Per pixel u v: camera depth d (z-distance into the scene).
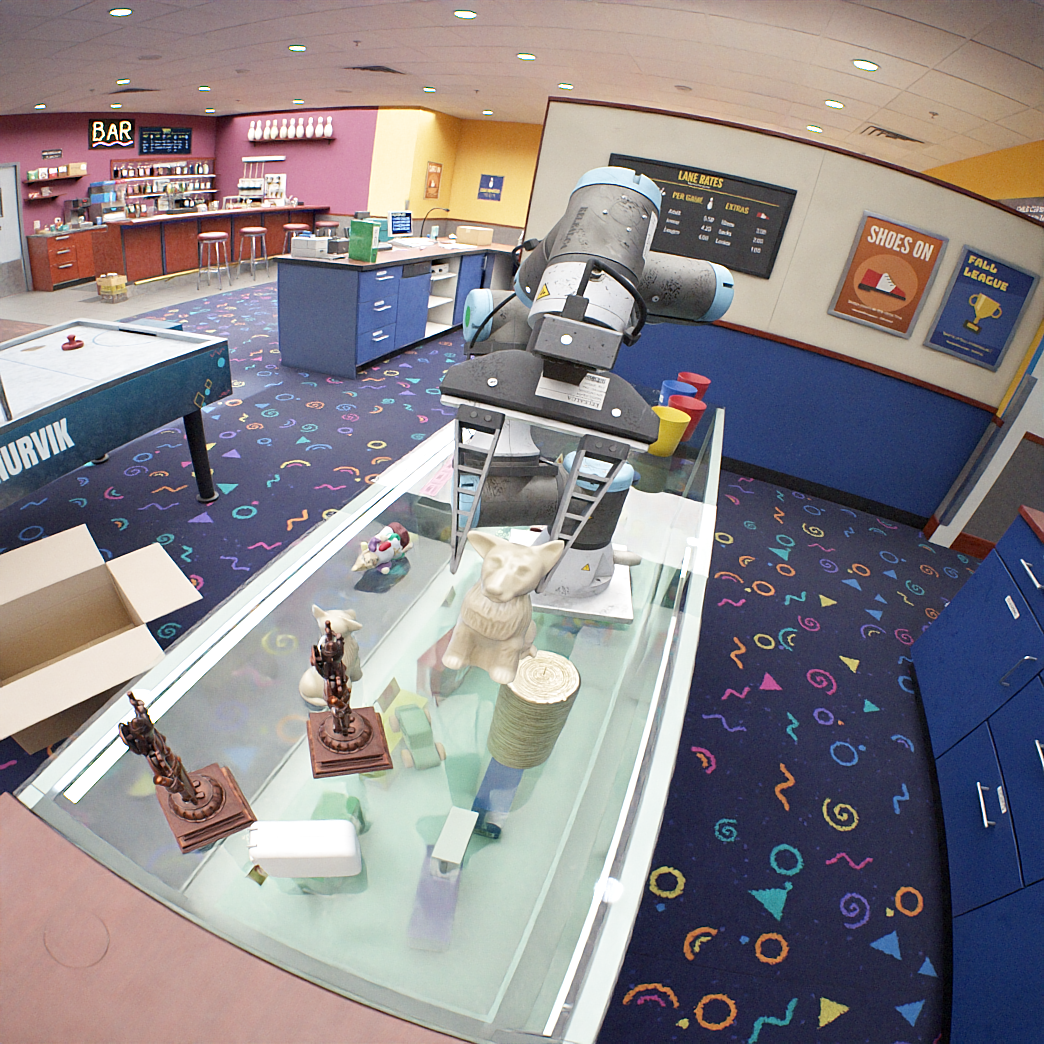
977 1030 0.665
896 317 2.463
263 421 3.052
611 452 0.346
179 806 0.411
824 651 2.047
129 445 2.644
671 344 2.972
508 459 0.651
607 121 2.329
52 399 1.366
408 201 7.430
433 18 2.631
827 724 1.728
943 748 1.477
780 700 1.807
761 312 2.709
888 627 2.224
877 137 3.557
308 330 3.624
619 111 2.279
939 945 1.021
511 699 0.485
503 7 2.366
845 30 1.729
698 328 2.869
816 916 1.134
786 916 1.138
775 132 2.112
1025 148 2.246
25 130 4.413
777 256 2.505
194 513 2.238
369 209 7.662
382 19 2.656
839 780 1.529
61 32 1.957
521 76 4.230
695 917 1.137
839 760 1.597
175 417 1.863
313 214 7.902
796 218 2.355
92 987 0.274
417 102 6.200
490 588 0.317
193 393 1.904
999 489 2.634
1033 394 2.278
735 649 2.004
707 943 1.075
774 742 1.647
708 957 1.042
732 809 1.425
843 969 0.994
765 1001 0.934
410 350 4.474
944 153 3.291
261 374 3.676
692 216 2.514
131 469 2.454
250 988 0.318
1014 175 2.423
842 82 2.526
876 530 2.978
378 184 7.369
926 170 4.081
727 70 2.967
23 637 1.353
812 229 2.361
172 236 5.686
